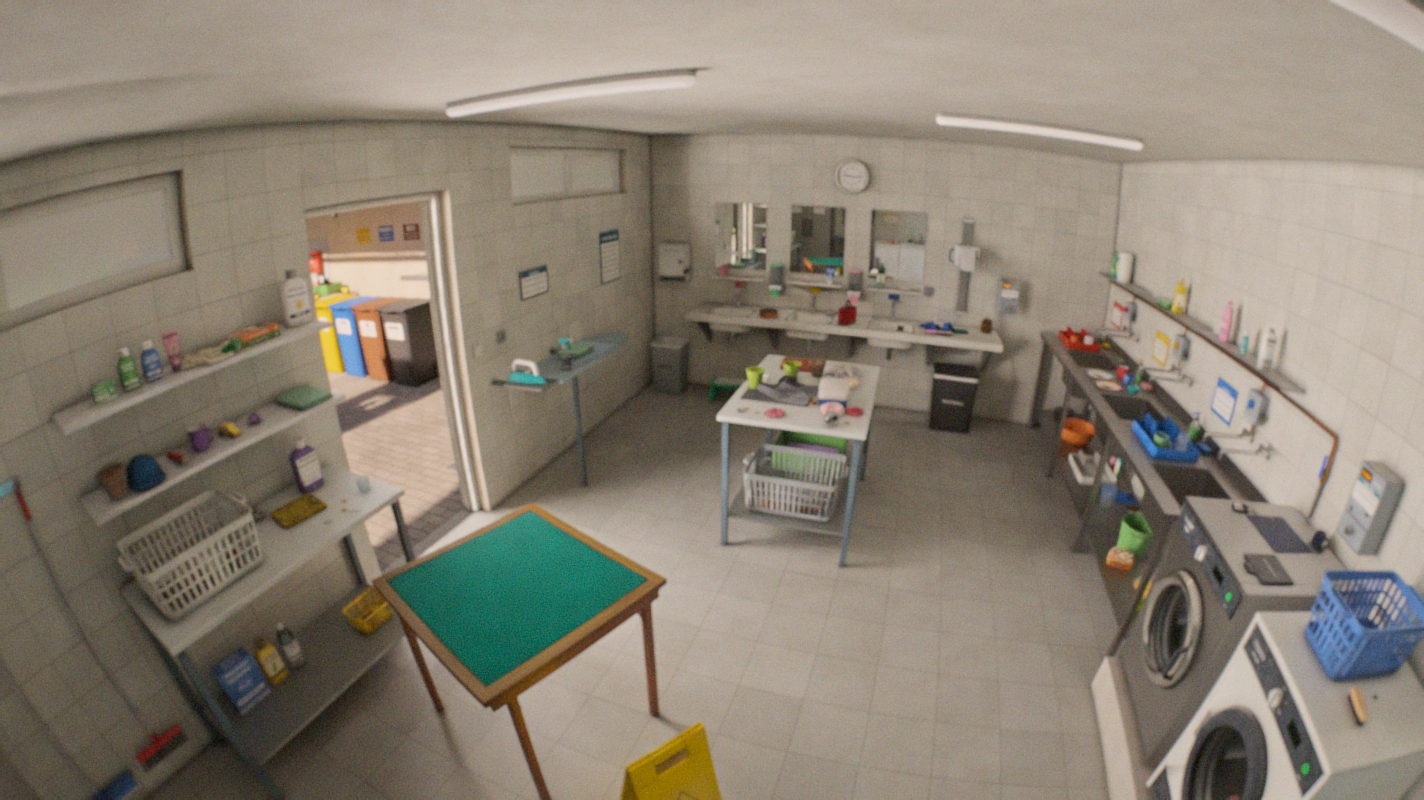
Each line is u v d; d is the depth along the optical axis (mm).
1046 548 3230
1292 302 1702
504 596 1913
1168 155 2792
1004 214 4517
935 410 4892
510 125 3483
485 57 1511
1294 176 1602
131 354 1493
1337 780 543
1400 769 441
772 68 1898
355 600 2405
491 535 2261
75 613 1174
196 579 1524
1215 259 2465
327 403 2173
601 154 4750
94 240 1328
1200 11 633
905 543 3418
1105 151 3405
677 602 2987
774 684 2431
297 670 2033
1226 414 2280
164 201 1596
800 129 4572
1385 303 1050
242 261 1935
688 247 5602
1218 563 1407
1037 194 4351
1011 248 4587
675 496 4020
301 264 2234
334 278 7253
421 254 6511
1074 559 3088
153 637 1503
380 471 4263
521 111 2918
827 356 5519
